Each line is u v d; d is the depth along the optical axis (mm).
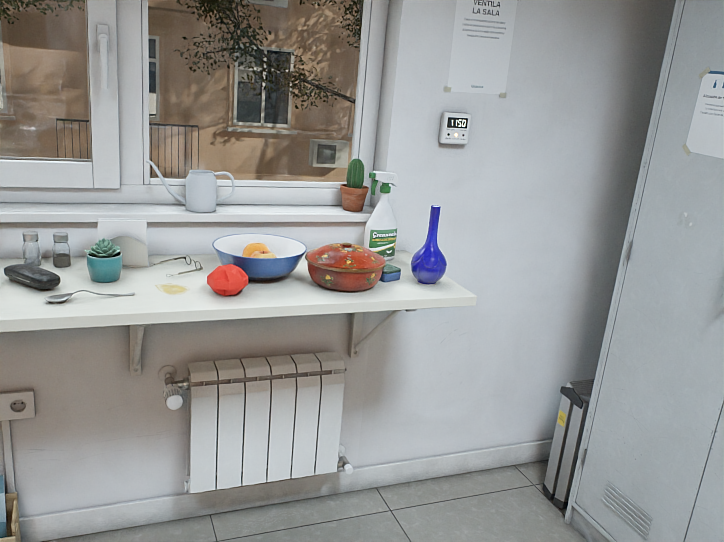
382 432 2367
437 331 2316
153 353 1967
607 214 2426
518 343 2466
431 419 2430
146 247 1748
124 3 1742
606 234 2455
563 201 2336
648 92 2321
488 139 2149
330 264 1668
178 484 2135
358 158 2117
